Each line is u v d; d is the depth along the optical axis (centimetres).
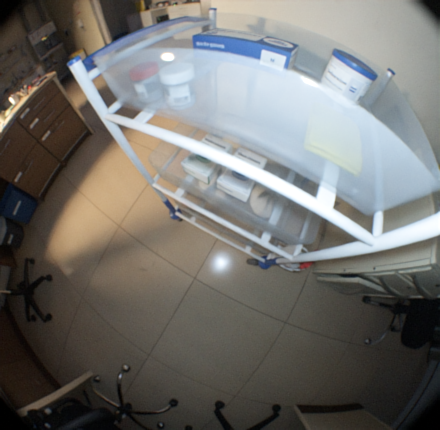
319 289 83.2
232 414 52.8
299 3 19.5
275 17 27.6
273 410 50.2
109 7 149.9
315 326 75.2
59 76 198.0
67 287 78.4
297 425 43.0
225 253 91.1
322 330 73.9
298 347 71.0
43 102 59.9
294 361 67.6
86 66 15.6
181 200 50.1
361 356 62.2
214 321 78.1
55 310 70.5
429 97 15.5
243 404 56.5
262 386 61.9
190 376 64.8
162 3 151.9
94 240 91.3
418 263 22.8
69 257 86.0
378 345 62.9
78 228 93.5
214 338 74.5
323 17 20.3
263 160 48.5
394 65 18.4
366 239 16.4
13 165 57.2
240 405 56.2
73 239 90.6
